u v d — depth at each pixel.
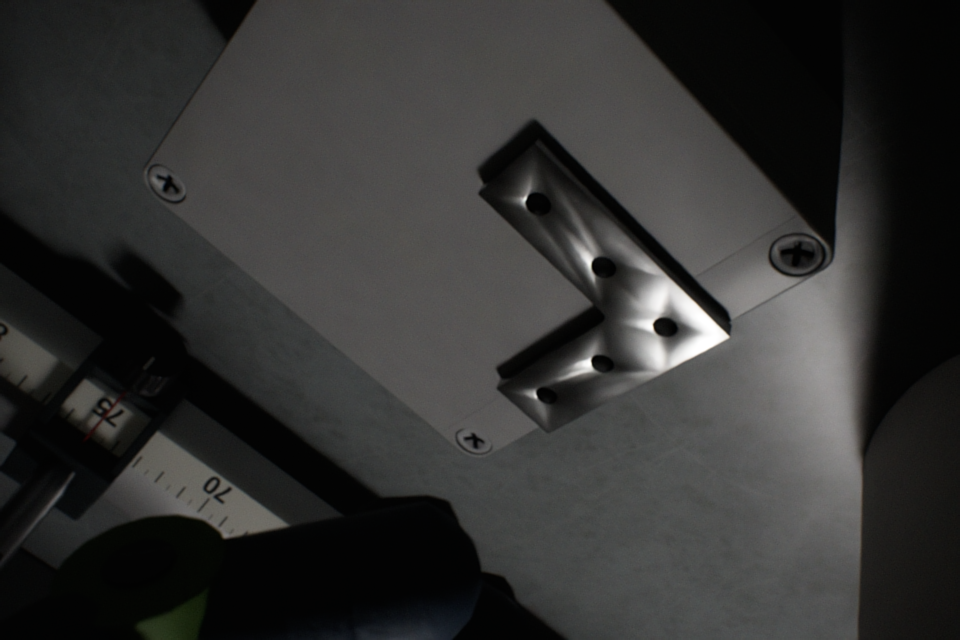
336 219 0.217
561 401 0.228
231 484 0.359
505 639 0.093
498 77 0.179
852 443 0.288
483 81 0.181
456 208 0.203
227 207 0.225
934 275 0.241
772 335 0.270
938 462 0.235
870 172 0.228
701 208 0.184
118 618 0.072
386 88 0.189
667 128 0.175
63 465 0.340
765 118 0.187
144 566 0.077
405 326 0.234
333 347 0.336
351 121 0.197
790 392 0.283
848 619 0.347
